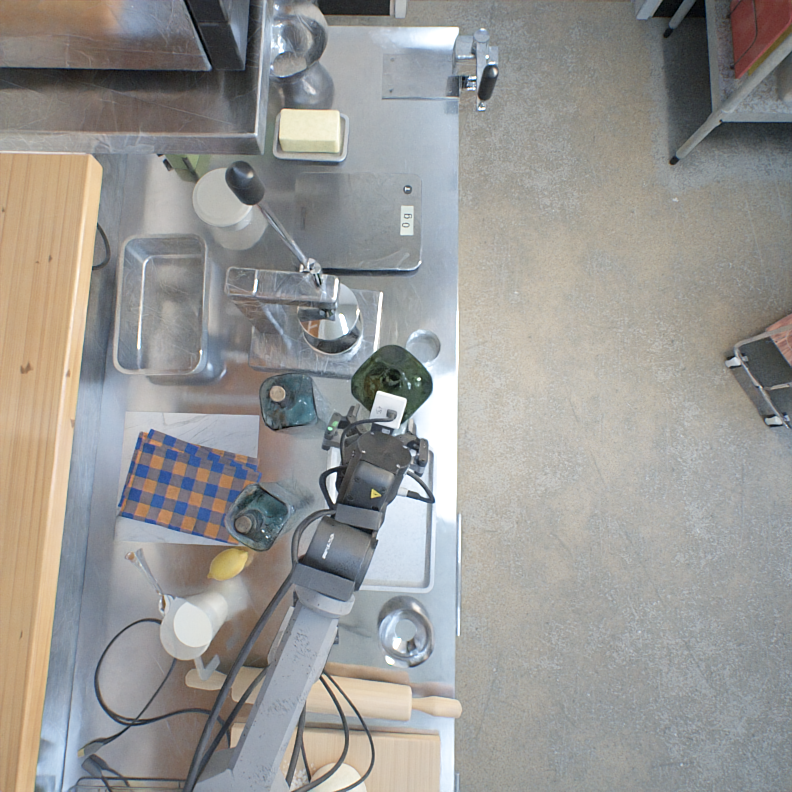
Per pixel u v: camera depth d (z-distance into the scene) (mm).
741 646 1643
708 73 1931
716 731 1609
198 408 875
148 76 452
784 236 1835
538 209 1867
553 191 1876
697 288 1814
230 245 915
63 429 414
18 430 409
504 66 1952
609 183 1877
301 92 956
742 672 1632
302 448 862
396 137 939
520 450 1745
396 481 459
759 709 1616
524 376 1781
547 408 1764
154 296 903
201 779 399
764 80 1606
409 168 930
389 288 898
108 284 893
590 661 1645
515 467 1738
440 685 804
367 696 757
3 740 376
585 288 1822
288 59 964
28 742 381
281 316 822
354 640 817
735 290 1810
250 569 835
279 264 908
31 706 383
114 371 887
